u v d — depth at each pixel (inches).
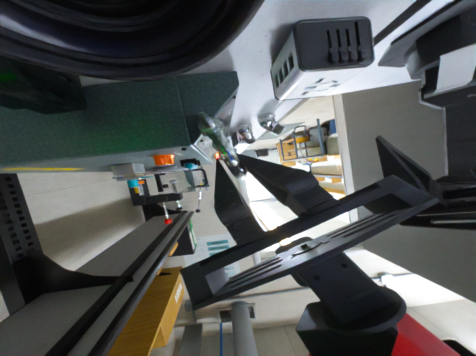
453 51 10.68
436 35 11.20
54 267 17.21
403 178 5.17
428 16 10.38
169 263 52.80
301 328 3.15
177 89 6.03
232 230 3.69
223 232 52.55
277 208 203.70
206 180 16.75
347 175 56.84
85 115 5.98
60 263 24.71
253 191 267.92
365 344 2.50
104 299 14.56
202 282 3.31
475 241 30.28
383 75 17.74
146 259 22.21
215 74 6.02
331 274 3.04
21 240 16.80
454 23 10.43
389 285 56.50
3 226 15.70
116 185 41.44
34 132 5.97
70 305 15.21
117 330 12.26
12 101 4.16
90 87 5.91
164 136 6.15
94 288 17.29
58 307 15.13
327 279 3.02
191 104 6.09
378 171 44.43
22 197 17.64
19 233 16.76
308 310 3.65
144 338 25.67
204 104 6.10
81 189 31.05
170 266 52.90
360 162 48.92
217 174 5.00
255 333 54.63
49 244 23.79
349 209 3.38
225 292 2.99
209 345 52.55
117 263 22.05
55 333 12.43
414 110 34.60
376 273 55.90
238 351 40.64
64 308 14.91
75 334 11.46
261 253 59.43
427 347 2.33
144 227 37.04
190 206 51.38
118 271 20.04
